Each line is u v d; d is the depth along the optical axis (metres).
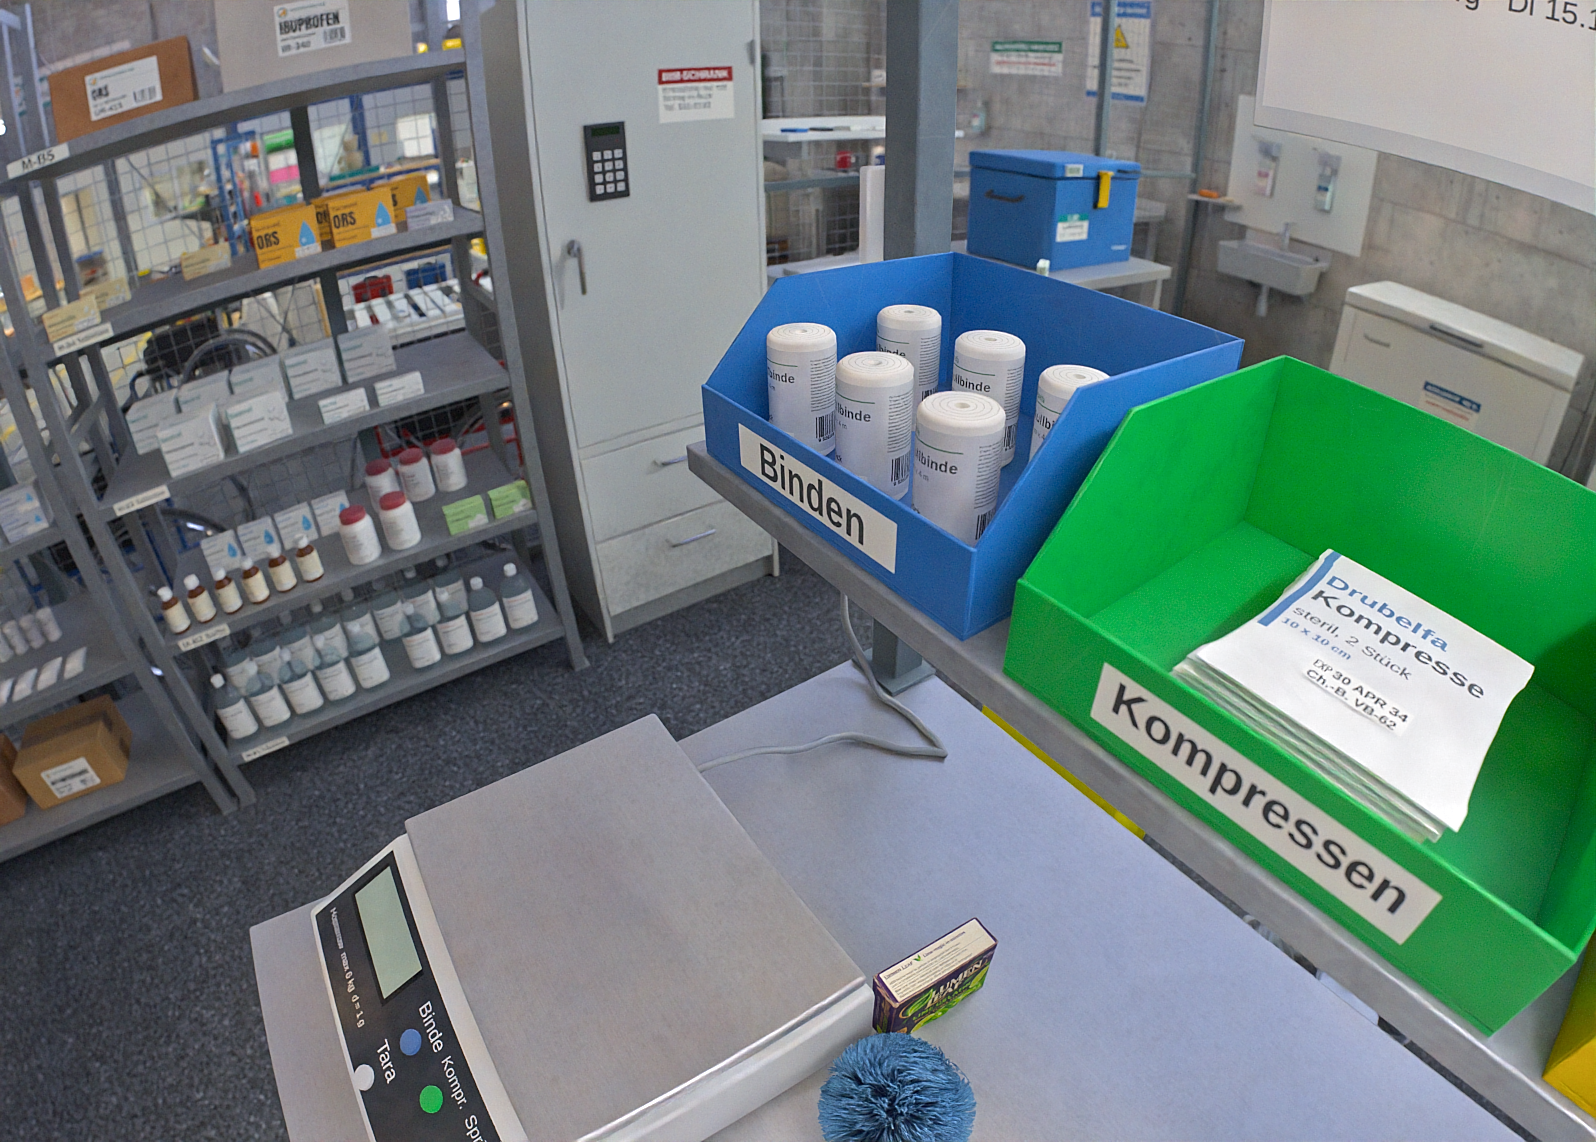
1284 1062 0.447
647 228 1.745
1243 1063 0.453
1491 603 0.317
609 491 2.020
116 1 10.687
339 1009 0.440
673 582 2.287
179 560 1.681
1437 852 0.233
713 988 0.431
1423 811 0.217
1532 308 2.504
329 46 1.142
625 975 0.436
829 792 0.693
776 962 0.447
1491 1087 0.166
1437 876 0.183
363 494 1.953
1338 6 0.263
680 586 2.310
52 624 1.365
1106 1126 0.429
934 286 0.567
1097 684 0.289
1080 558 0.329
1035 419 0.424
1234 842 0.252
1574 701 0.285
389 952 0.463
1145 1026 0.489
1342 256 3.213
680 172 1.722
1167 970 0.526
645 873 0.501
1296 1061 0.446
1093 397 0.330
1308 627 0.294
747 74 1.688
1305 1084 0.429
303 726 1.694
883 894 0.602
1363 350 2.741
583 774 0.575
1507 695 0.252
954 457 0.363
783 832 0.656
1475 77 0.228
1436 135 0.254
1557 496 0.273
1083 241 2.474
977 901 0.593
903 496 0.460
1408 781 0.224
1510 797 0.248
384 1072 0.399
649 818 0.541
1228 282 3.810
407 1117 0.374
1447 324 2.393
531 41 1.370
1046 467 0.332
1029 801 0.679
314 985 0.495
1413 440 0.332
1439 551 0.336
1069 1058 0.475
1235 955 0.530
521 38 1.355
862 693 0.803
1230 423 0.367
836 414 0.434
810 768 0.718
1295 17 0.283
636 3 1.451
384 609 1.904
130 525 1.561
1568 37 0.185
